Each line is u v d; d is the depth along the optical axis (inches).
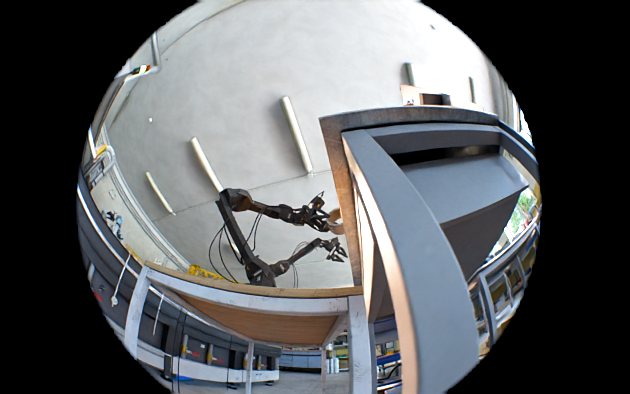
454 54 45.01
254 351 57.36
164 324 26.94
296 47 64.67
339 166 12.57
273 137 101.22
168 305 29.97
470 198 6.34
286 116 90.32
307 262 185.22
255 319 14.46
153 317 22.65
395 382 24.18
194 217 145.96
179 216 146.00
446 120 9.26
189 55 56.10
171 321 28.04
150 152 98.63
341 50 65.19
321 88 81.71
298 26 54.57
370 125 10.47
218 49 59.13
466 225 7.04
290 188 125.24
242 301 8.95
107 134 69.13
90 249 9.39
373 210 5.53
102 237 14.41
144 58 38.11
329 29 55.73
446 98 15.82
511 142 5.41
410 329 2.28
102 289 10.03
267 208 27.16
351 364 5.94
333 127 10.72
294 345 31.07
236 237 20.62
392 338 45.60
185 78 67.44
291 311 8.64
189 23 34.48
